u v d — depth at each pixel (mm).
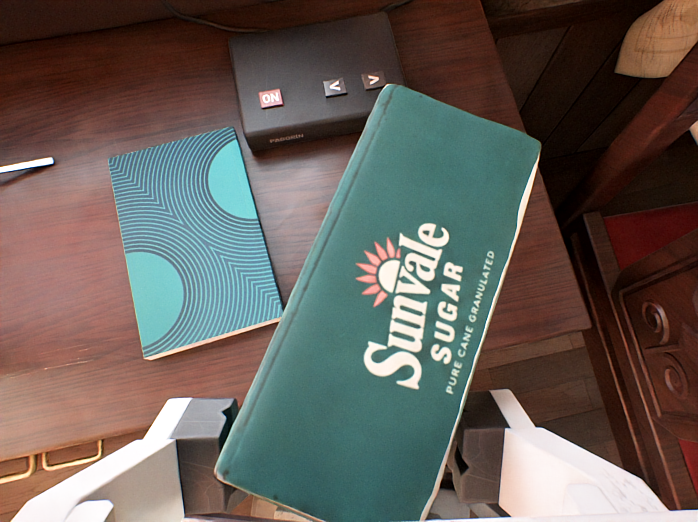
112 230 470
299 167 493
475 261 98
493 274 98
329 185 487
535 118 964
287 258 465
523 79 820
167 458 91
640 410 575
